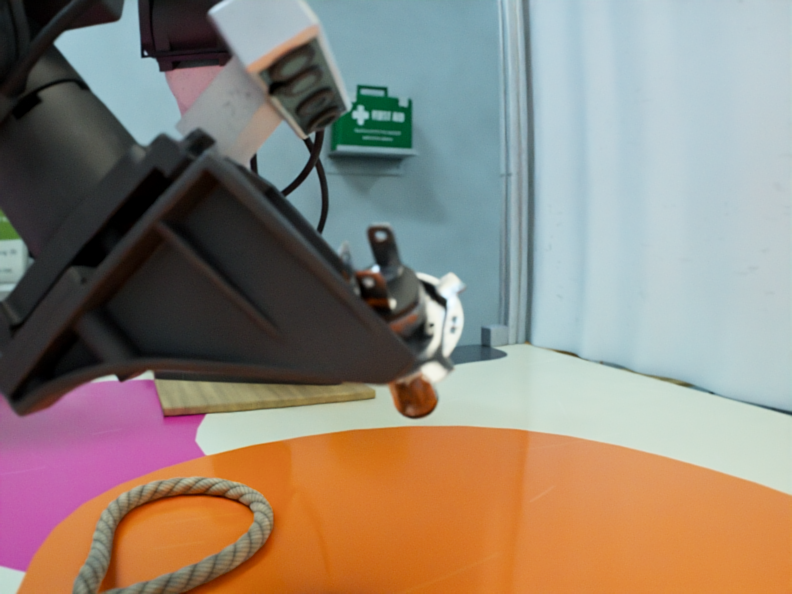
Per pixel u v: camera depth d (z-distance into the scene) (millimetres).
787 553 258
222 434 490
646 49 652
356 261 1981
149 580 246
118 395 591
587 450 452
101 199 171
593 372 712
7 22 164
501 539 318
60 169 182
